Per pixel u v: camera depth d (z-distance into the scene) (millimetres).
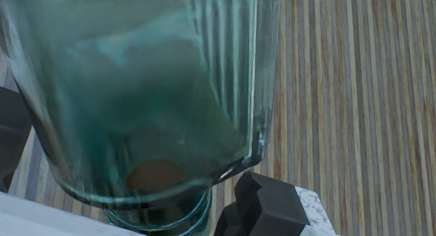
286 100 513
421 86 592
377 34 589
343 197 505
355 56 566
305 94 524
